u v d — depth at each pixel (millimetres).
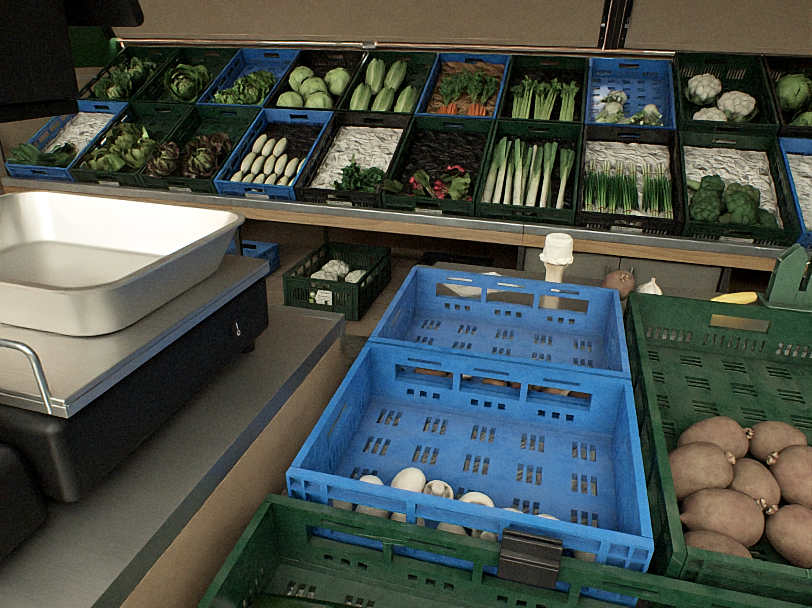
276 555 682
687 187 2426
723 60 2885
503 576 596
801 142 2420
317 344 845
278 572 686
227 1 3170
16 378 492
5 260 739
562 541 575
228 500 637
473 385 901
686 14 2670
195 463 598
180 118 2999
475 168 2657
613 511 738
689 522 671
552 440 858
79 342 554
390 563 645
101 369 510
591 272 2387
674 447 844
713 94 2708
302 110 2926
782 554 659
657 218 2204
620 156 2609
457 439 859
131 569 485
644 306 1063
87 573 469
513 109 2871
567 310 1120
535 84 2913
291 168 2724
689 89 2744
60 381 490
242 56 3440
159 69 3365
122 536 506
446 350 885
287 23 3195
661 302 1051
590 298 1083
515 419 884
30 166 2866
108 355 533
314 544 667
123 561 481
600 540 578
